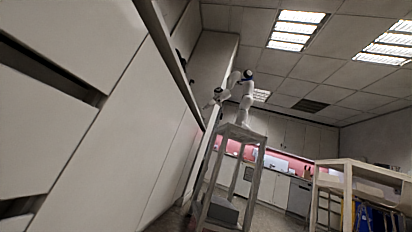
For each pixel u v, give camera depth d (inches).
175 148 33.78
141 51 14.95
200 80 75.56
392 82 80.36
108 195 16.19
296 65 91.39
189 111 36.24
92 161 12.93
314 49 77.68
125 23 12.29
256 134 46.42
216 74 75.64
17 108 7.60
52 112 9.10
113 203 17.43
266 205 121.90
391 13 54.46
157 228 36.03
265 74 108.61
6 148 7.61
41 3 7.38
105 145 13.84
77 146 11.29
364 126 118.76
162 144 26.23
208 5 74.62
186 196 59.35
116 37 11.85
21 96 7.61
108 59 11.71
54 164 10.03
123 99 14.41
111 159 15.10
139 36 14.14
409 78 75.09
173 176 38.54
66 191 11.39
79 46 9.52
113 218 18.25
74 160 11.32
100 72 11.37
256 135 46.29
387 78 79.14
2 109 7.12
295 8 63.43
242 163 134.59
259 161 44.17
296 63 90.30
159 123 22.95
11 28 6.70
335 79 91.41
